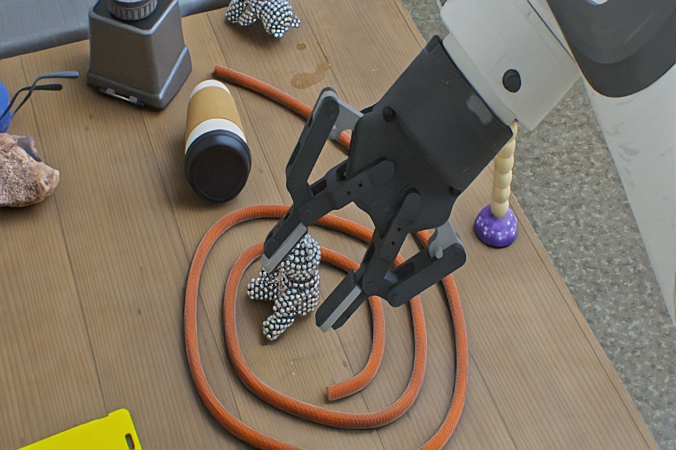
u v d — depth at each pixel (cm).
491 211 118.3
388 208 81.3
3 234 117.9
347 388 105.9
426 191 81.1
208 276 115.0
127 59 127.0
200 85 124.9
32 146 123.2
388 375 108.1
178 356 108.9
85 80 132.6
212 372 107.9
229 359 108.8
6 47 136.6
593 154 263.0
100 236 118.0
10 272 114.8
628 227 249.3
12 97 130.6
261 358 109.0
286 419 104.9
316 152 79.8
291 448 101.6
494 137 78.0
